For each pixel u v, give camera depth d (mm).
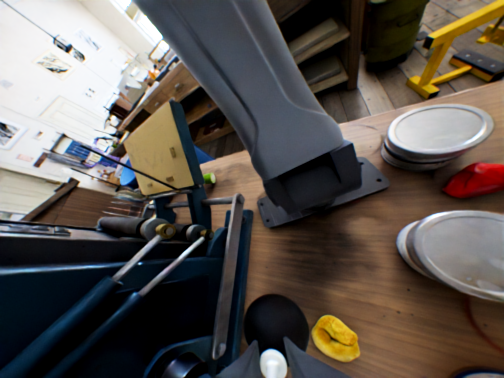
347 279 169
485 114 116
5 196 2481
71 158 3249
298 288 195
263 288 221
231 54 57
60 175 3077
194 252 195
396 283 143
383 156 188
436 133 134
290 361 67
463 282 94
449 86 716
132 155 321
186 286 168
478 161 139
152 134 256
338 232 195
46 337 71
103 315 101
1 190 2446
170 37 55
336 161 90
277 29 54
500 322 98
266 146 88
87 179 3493
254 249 256
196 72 64
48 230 144
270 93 68
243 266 235
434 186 154
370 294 152
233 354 188
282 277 212
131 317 116
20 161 2594
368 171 192
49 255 88
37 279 79
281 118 76
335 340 143
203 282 190
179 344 127
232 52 57
